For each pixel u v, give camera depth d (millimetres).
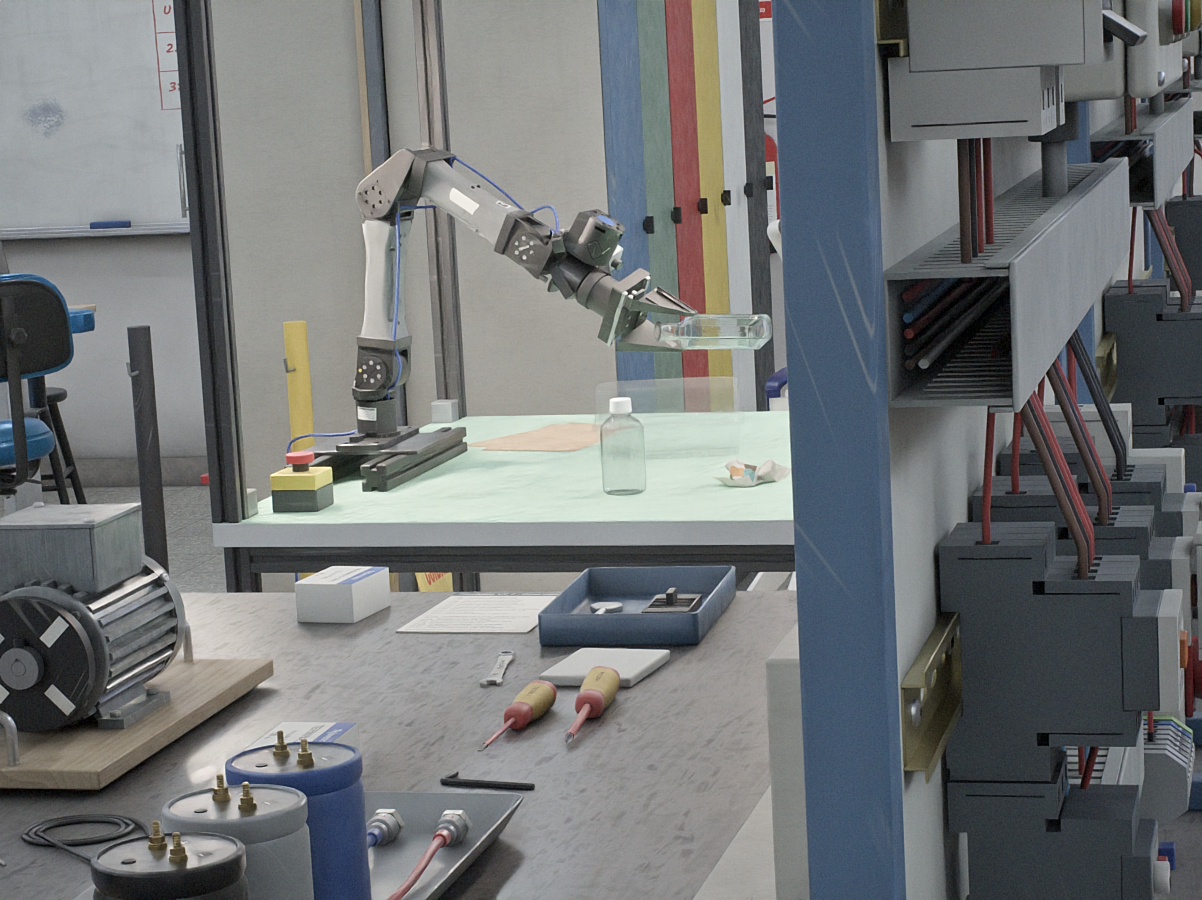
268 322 6483
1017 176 1247
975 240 877
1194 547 1057
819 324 803
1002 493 1048
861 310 799
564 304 6290
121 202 9866
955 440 1015
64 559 2621
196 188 3914
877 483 807
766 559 3807
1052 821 969
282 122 6398
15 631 2583
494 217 4206
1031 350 876
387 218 4282
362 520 3947
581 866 2209
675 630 2977
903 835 844
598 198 6233
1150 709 942
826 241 798
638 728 2637
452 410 4906
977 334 1014
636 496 4026
